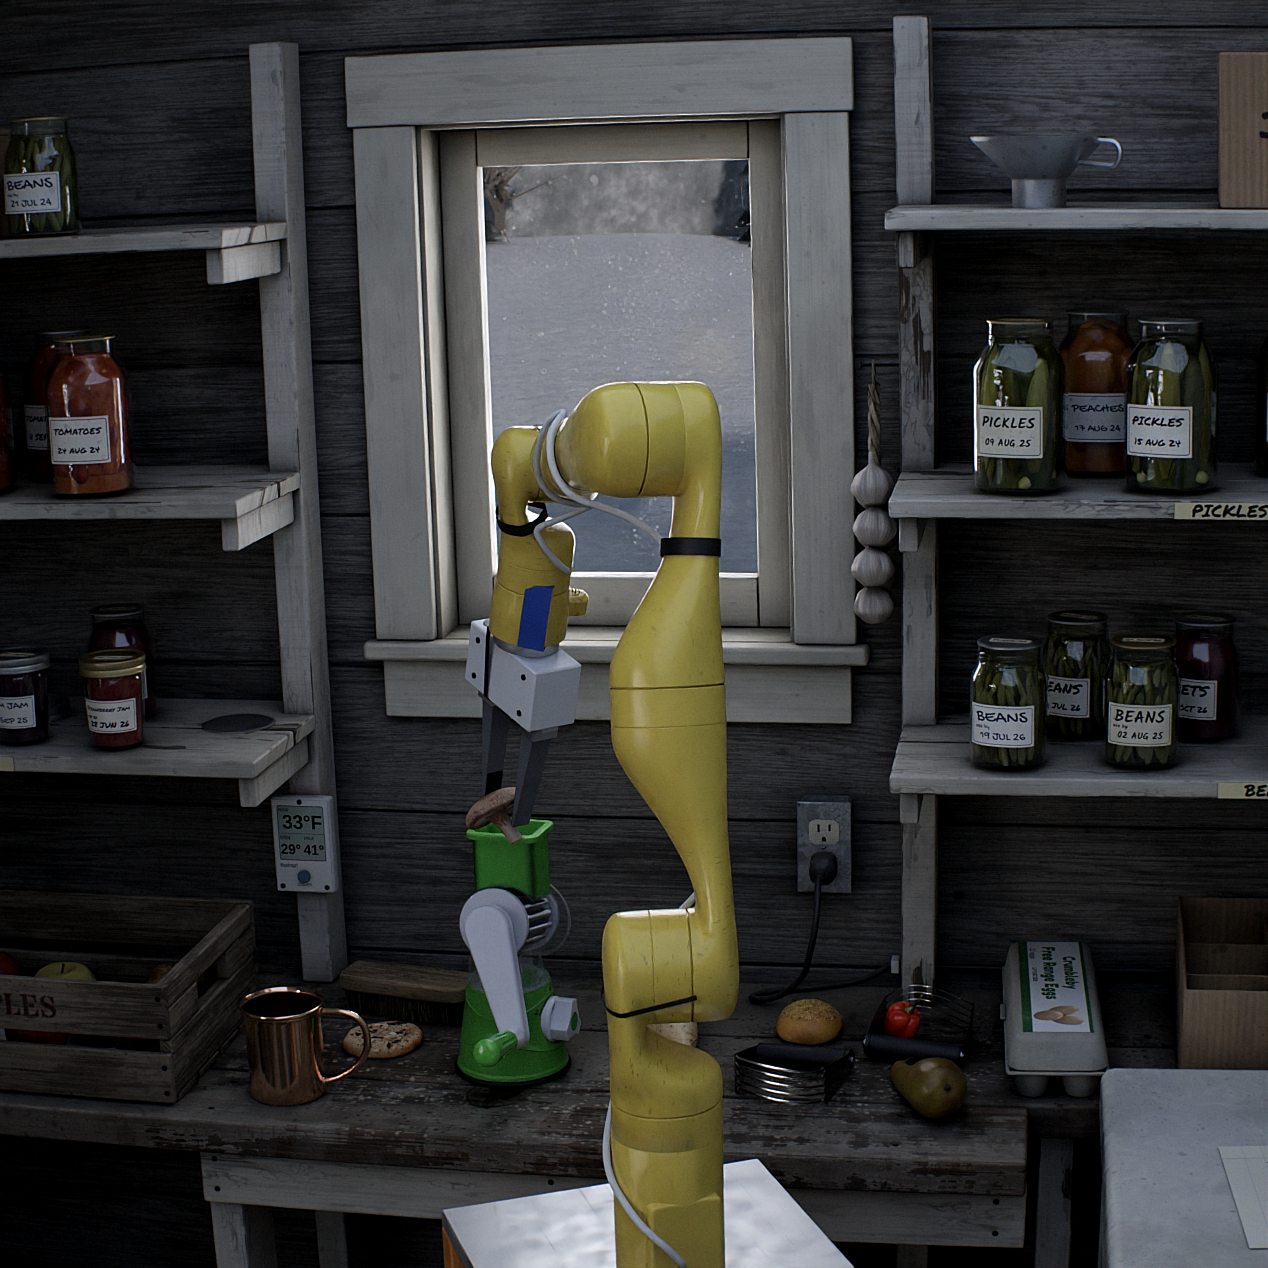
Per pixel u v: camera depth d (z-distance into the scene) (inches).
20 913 101.64
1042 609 97.82
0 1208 114.43
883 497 93.67
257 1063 90.08
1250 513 83.64
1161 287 93.90
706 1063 71.09
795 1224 76.65
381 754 104.87
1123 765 88.69
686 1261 70.99
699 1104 70.09
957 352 96.14
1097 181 93.46
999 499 85.43
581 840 103.96
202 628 105.20
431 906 106.07
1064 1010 90.42
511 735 103.49
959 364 96.19
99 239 89.68
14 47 100.91
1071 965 95.39
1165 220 81.95
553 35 96.33
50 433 92.72
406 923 106.50
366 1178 89.25
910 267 84.92
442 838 105.22
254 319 101.59
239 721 99.83
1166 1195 74.51
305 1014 89.54
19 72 101.18
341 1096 91.11
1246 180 81.59
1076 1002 91.20
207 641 105.29
